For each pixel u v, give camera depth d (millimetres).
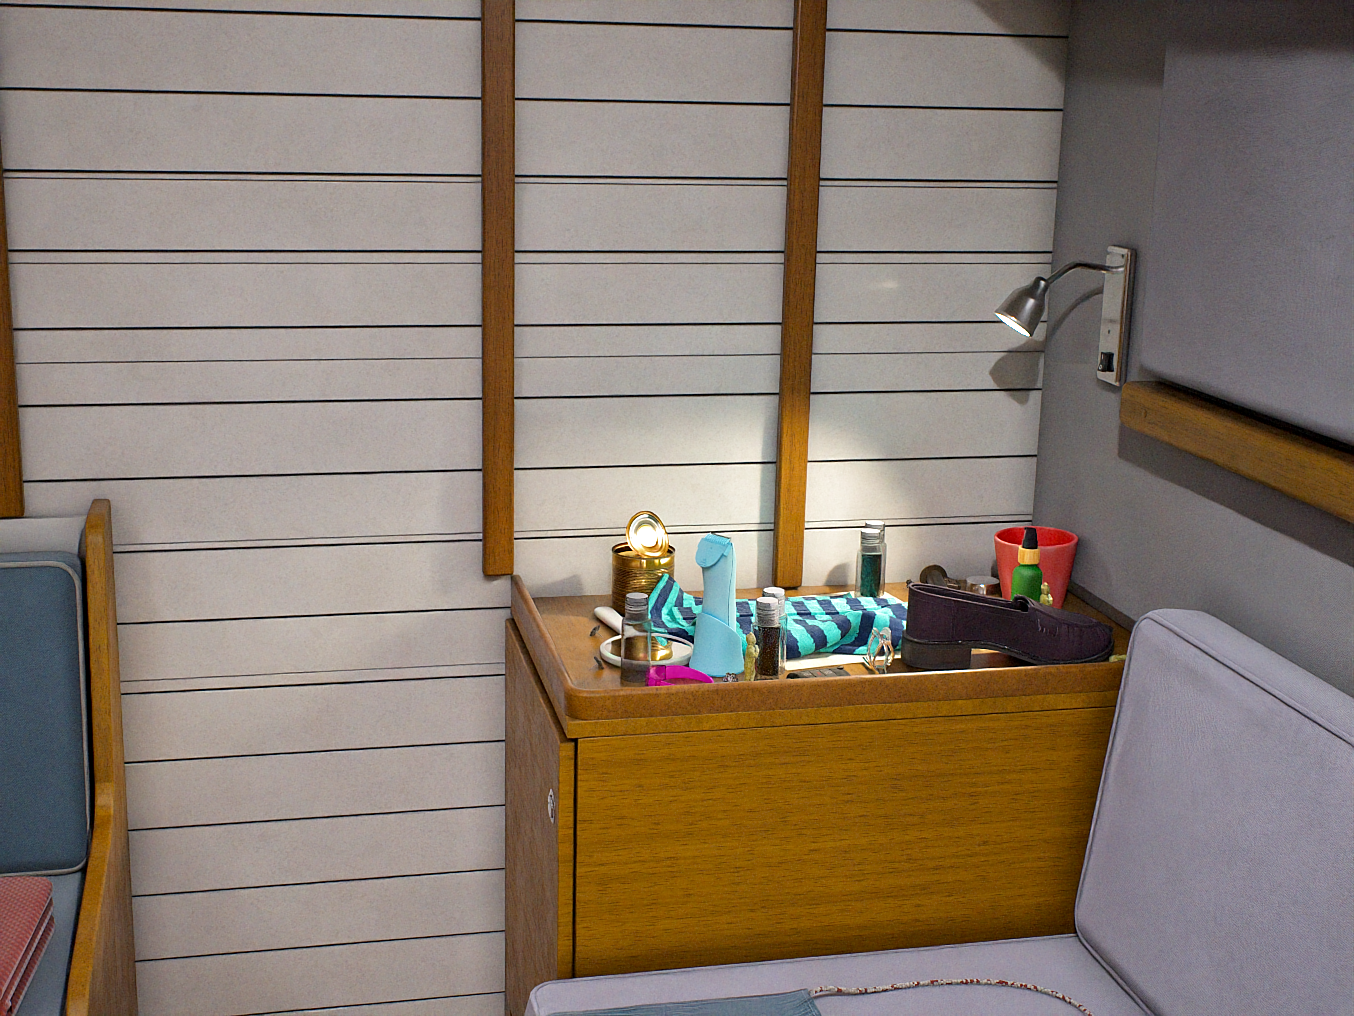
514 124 2172
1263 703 1741
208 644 2262
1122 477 2207
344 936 2400
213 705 2283
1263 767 1718
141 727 2269
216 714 2287
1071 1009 1917
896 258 2341
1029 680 2014
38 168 2081
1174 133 1965
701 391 2326
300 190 2153
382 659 2318
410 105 2157
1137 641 1982
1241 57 1824
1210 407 1925
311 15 2112
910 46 2276
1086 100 2272
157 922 2337
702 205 2266
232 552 2241
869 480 2409
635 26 2194
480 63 2163
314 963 2400
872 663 2050
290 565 2261
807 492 2393
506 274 2212
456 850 2406
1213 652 1842
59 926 2055
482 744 2378
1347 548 1747
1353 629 1741
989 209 2353
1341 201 1661
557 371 2277
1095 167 2253
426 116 2164
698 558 2038
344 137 2149
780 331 2330
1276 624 1876
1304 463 1719
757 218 2286
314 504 2249
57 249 2109
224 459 2210
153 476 2197
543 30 2170
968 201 2344
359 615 2298
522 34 2166
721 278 2295
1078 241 2307
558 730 1947
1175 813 1863
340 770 2342
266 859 2349
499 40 2142
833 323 2348
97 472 2180
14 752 2135
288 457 2227
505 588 2332
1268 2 1775
